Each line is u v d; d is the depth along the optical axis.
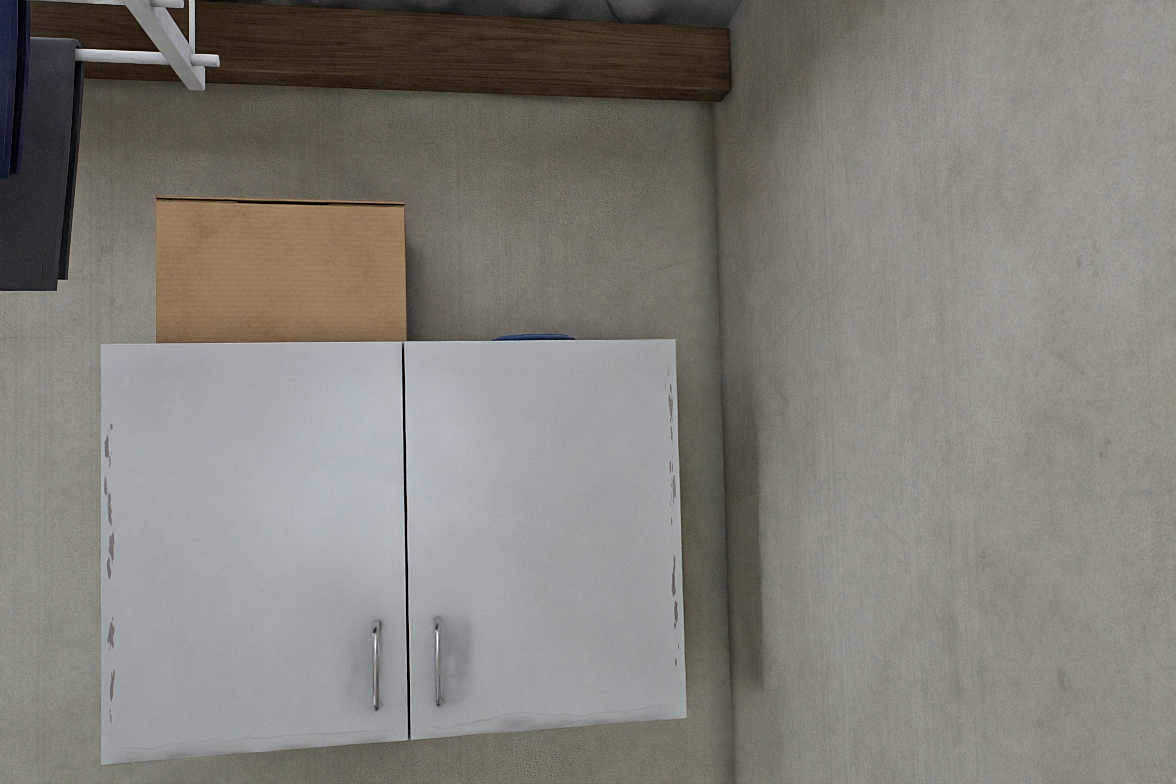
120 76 1.422
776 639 1.383
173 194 1.500
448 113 1.580
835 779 1.180
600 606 1.285
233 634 1.204
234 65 1.409
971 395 0.859
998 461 0.819
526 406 1.281
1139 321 0.651
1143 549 0.651
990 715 0.839
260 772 1.479
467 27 1.471
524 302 1.586
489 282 1.578
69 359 1.462
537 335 1.377
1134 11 0.651
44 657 1.435
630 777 1.577
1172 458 0.624
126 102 1.494
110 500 1.186
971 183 0.853
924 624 0.952
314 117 1.542
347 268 1.283
